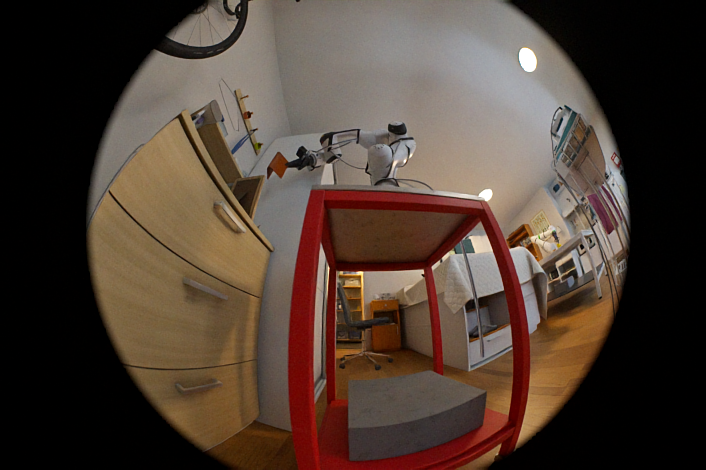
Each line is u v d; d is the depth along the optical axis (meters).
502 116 1.273
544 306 0.792
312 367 0.159
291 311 0.185
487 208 0.314
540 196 2.206
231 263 0.379
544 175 1.862
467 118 1.463
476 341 0.812
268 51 0.721
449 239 0.473
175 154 0.160
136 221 0.089
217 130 0.478
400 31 0.719
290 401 0.112
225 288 0.337
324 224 0.360
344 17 0.602
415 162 2.159
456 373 0.733
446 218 0.392
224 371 0.222
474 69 0.891
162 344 0.087
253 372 0.342
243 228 0.414
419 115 1.553
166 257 0.158
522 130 1.316
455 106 1.366
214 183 0.309
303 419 0.098
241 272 0.425
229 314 0.329
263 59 0.721
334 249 0.530
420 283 1.787
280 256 0.669
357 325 1.519
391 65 1.072
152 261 0.121
